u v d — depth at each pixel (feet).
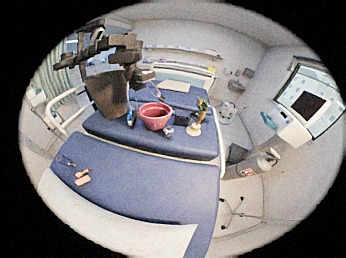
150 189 0.803
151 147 1.318
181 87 3.108
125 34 0.246
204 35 3.217
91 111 4.148
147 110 1.363
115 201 0.563
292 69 1.665
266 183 2.651
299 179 1.193
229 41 3.270
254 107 5.373
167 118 1.218
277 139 2.009
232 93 7.569
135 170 0.930
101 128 1.232
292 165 1.840
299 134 1.120
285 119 1.405
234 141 4.717
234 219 1.581
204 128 1.730
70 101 2.577
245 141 4.925
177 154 1.397
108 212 0.340
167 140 1.363
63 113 2.336
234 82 6.295
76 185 0.473
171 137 1.420
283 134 1.425
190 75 3.499
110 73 1.072
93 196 0.491
